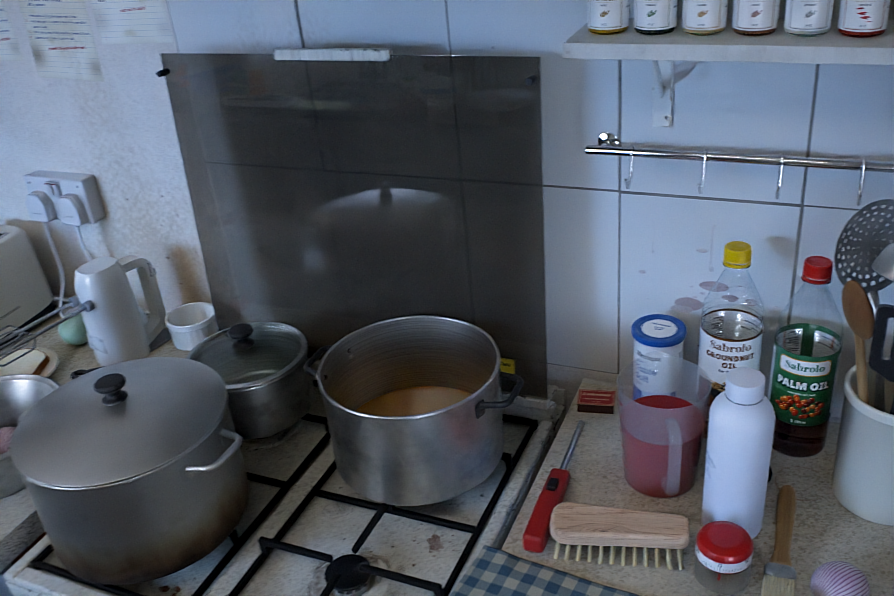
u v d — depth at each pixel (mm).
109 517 992
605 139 1137
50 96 1500
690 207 1139
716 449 970
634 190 1158
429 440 1074
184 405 1060
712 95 1057
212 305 1561
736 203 1112
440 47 1168
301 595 1066
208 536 1071
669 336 1159
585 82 1113
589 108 1127
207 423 1043
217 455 1062
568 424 1253
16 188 1654
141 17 1339
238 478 1121
